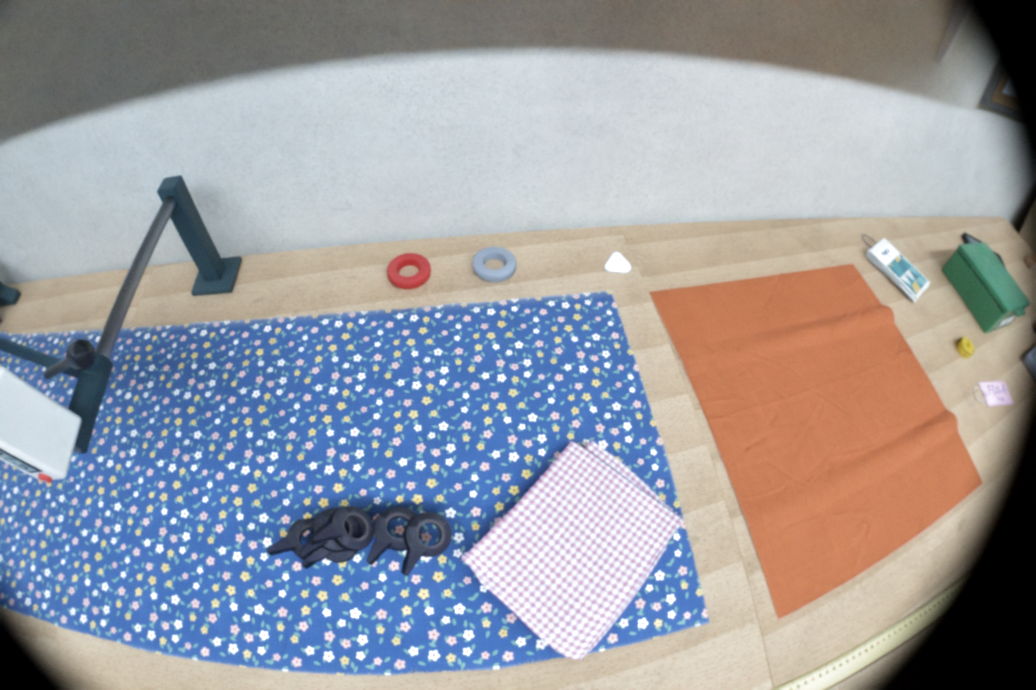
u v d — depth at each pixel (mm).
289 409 528
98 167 548
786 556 391
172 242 674
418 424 519
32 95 440
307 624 369
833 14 470
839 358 554
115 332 397
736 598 371
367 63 512
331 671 339
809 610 347
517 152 629
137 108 498
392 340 594
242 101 523
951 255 699
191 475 465
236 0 428
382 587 399
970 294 594
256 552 414
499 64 530
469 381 555
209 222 656
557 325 607
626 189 693
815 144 642
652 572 400
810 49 514
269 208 653
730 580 385
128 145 534
